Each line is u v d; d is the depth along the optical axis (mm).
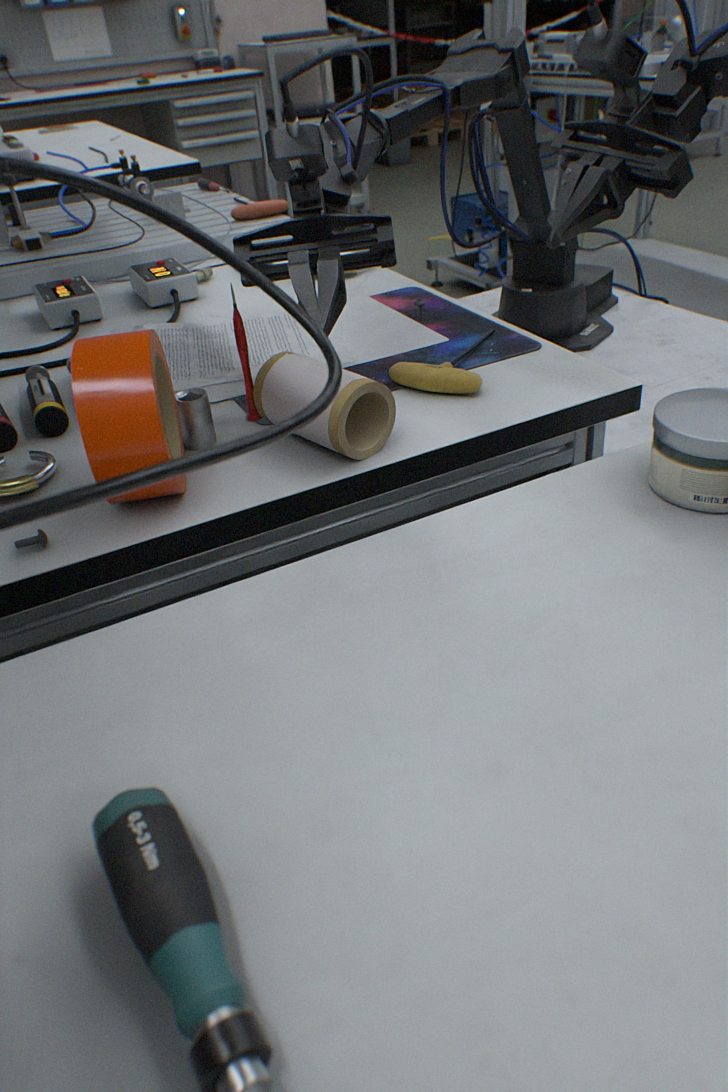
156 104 4257
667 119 766
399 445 707
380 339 924
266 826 389
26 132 2609
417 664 474
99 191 453
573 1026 305
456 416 745
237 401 813
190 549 635
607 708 434
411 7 8386
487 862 364
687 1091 284
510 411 744
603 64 709
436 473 710
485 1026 307
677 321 1286
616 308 1360
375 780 407
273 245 773
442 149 953
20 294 1200
